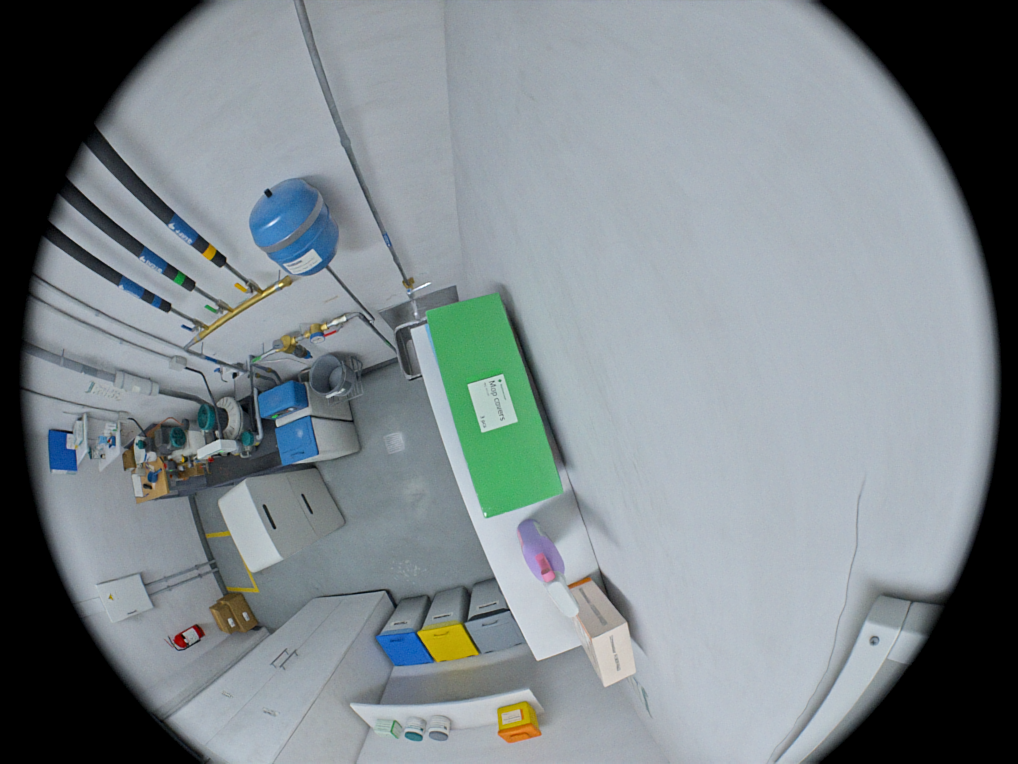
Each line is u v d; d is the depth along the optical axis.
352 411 2.029
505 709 0.649
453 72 0.330
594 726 0.517
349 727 0.456
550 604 0.511
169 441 0.845
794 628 0.065
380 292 1.190
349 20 0.143
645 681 0.369
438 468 2.012
